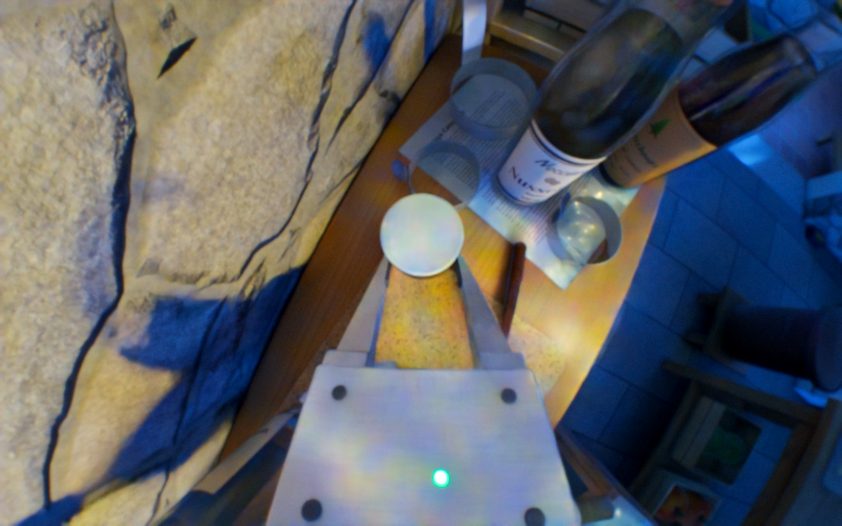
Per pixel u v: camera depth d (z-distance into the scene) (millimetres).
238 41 91
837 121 995
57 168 54
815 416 399
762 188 1083
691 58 208
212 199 127
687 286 1116
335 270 265
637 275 1151
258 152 141
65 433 81
